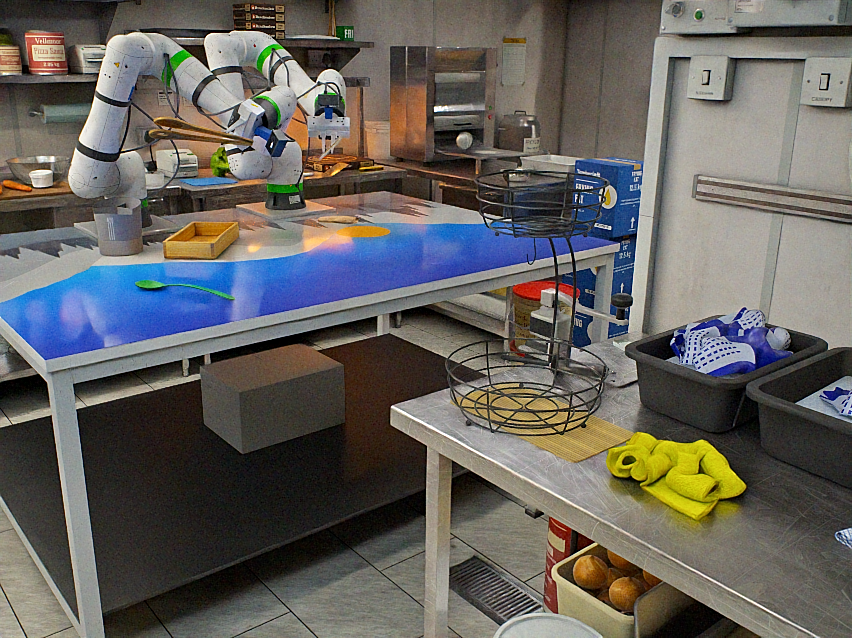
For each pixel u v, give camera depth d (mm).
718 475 1207
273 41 3025
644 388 1488
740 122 1676
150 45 2487
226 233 2541
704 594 1031
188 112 4199
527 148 5343
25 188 3324
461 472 2557
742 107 1667
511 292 4002
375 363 3434
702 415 1404
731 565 1047
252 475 2515
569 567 1784
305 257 2460
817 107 1550
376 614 2256
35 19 3660
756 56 1599
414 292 2188
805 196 1578
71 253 2473
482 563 2479
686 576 1048
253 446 2665
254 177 2991
